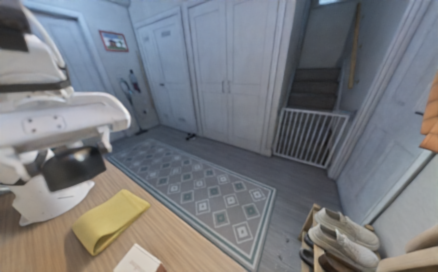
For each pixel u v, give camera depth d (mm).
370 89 1077
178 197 1367
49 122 187
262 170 1695
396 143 797
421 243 339
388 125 888
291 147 1911
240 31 1475
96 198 473
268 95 1581
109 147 218
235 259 905
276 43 1325
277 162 1828
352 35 2021
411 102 748
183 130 2855
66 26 1771
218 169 1732
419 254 323
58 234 368
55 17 1679
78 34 1879
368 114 1126
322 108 2069
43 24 1614
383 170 839
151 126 3078
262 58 1469
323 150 1720
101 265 306
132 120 2700
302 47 2649
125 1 2099
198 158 1961
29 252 331
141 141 2509
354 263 561
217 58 1755
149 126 3035
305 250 808
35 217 395
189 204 1291
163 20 1955
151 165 1848
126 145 2389
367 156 1041
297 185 1462
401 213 577
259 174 1633
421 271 310
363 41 1514
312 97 2062
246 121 1919
